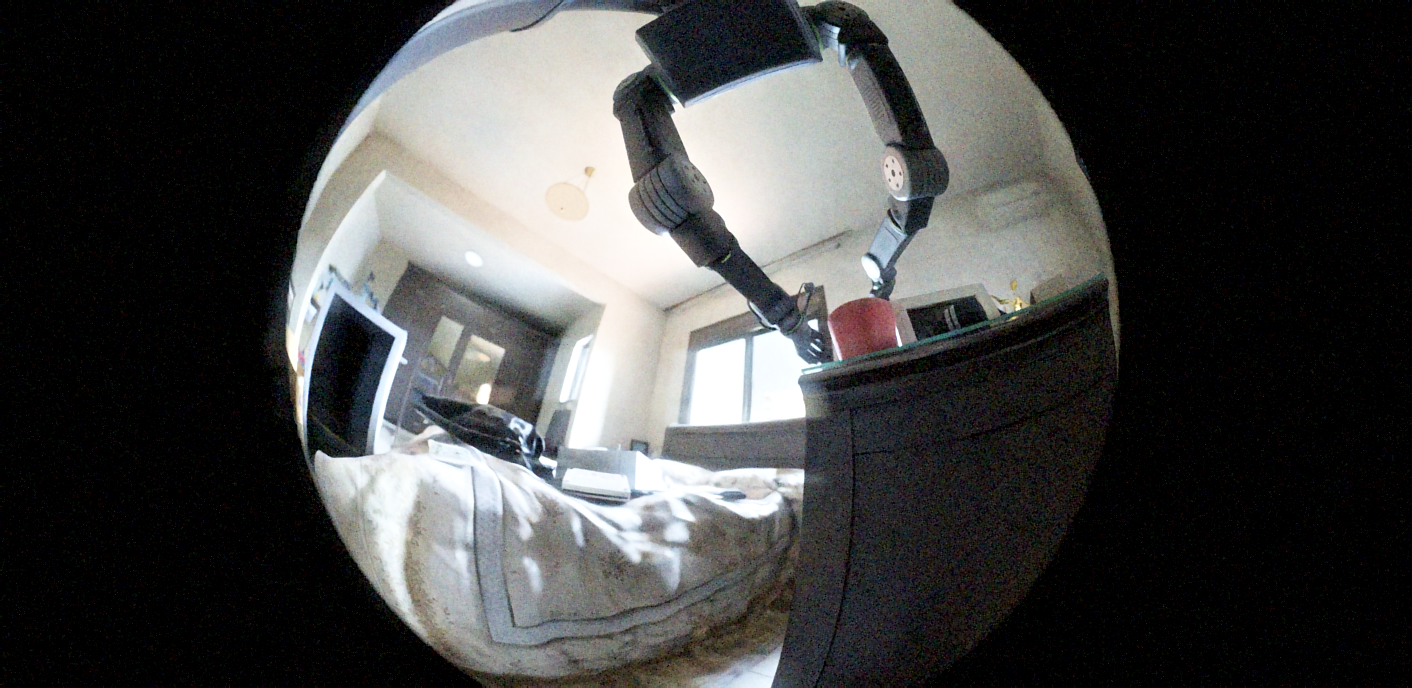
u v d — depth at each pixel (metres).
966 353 0.200
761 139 1.734
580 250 3.030
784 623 0.604
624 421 3.079
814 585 0.200
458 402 0.676
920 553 0.152
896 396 0.244
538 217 2.553
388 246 2.646
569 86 1.339
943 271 1.612
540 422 3.928
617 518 0.517
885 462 0.228
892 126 0.267
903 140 0.262
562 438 2.839
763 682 0.275
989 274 1.301
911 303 0.383
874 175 1.791
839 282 2.298
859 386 0.271
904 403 0.237
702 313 3.491
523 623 0.221
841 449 0.264
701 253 0.371
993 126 0.876
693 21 0.195
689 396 3.029
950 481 0.170
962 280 1.471
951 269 1.563
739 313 3.031
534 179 2.105
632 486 0.765
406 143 1.256
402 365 2.450
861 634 0.131
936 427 0.201
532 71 1.150
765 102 1.459
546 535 0.387
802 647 0.154
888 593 0.148
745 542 0.744
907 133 0.254
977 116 0.906
